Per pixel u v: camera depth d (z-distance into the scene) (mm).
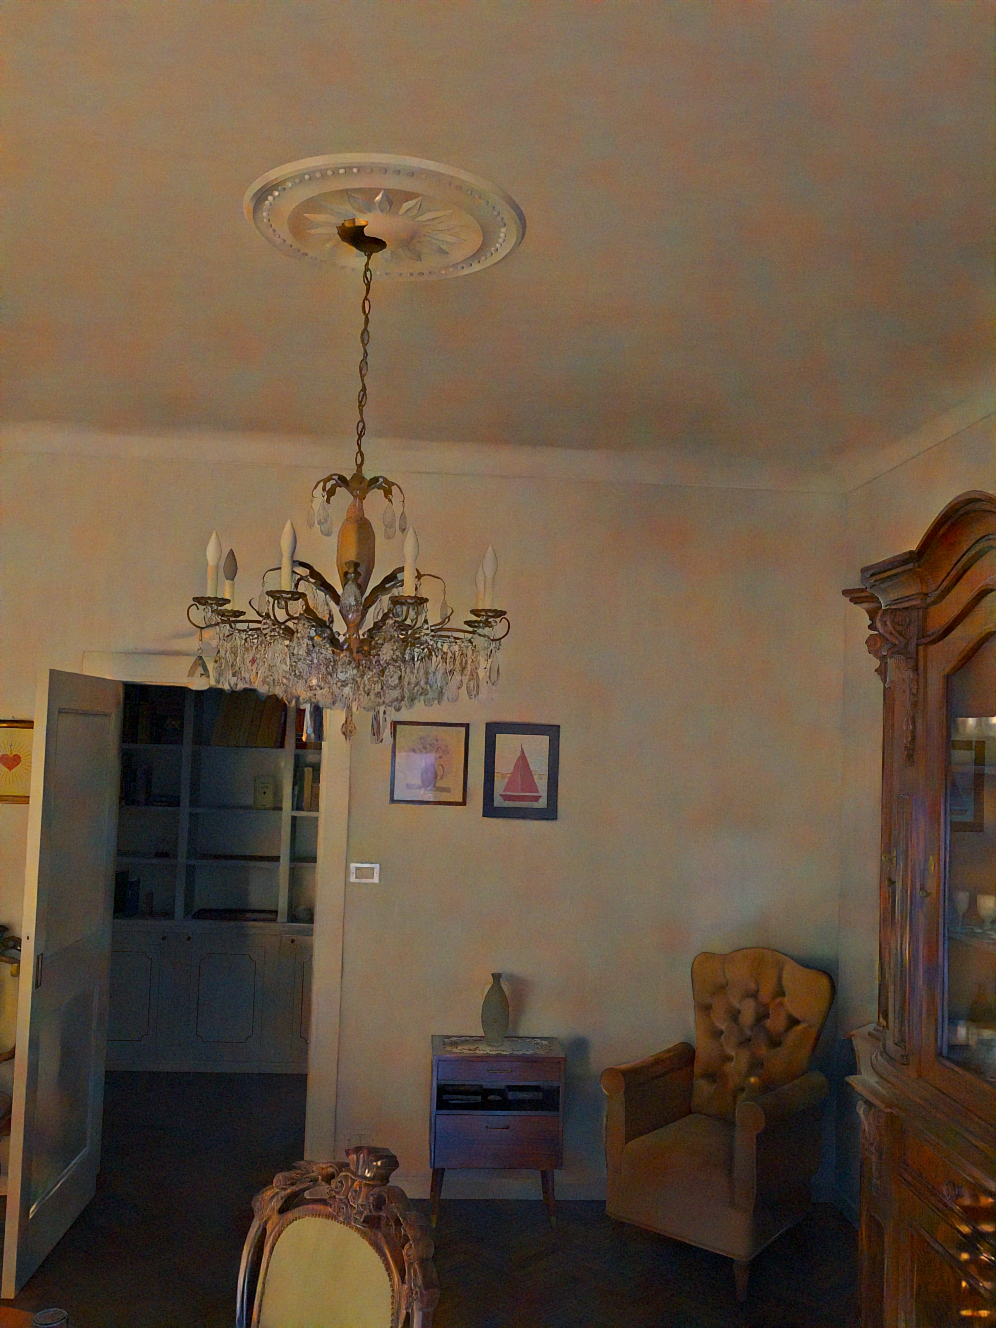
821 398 4072
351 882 4845
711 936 4937
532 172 2526
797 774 4999
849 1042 4811
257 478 4905
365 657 2625
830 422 4365
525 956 4878
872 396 4029
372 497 4934
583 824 4924
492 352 3709
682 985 4918
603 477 5003
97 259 3081
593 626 4971
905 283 3051
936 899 3032
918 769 3159
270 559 4891
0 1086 4706
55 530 4836
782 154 2412
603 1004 4891
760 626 5021
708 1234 4048
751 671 5008
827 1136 4927
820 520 5064
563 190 2603
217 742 6612
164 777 6861
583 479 4996
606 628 4974
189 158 2518
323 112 2312
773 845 4975
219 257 3039
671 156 2436
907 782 3226
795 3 1923
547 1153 4528
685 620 5000
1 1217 4464
